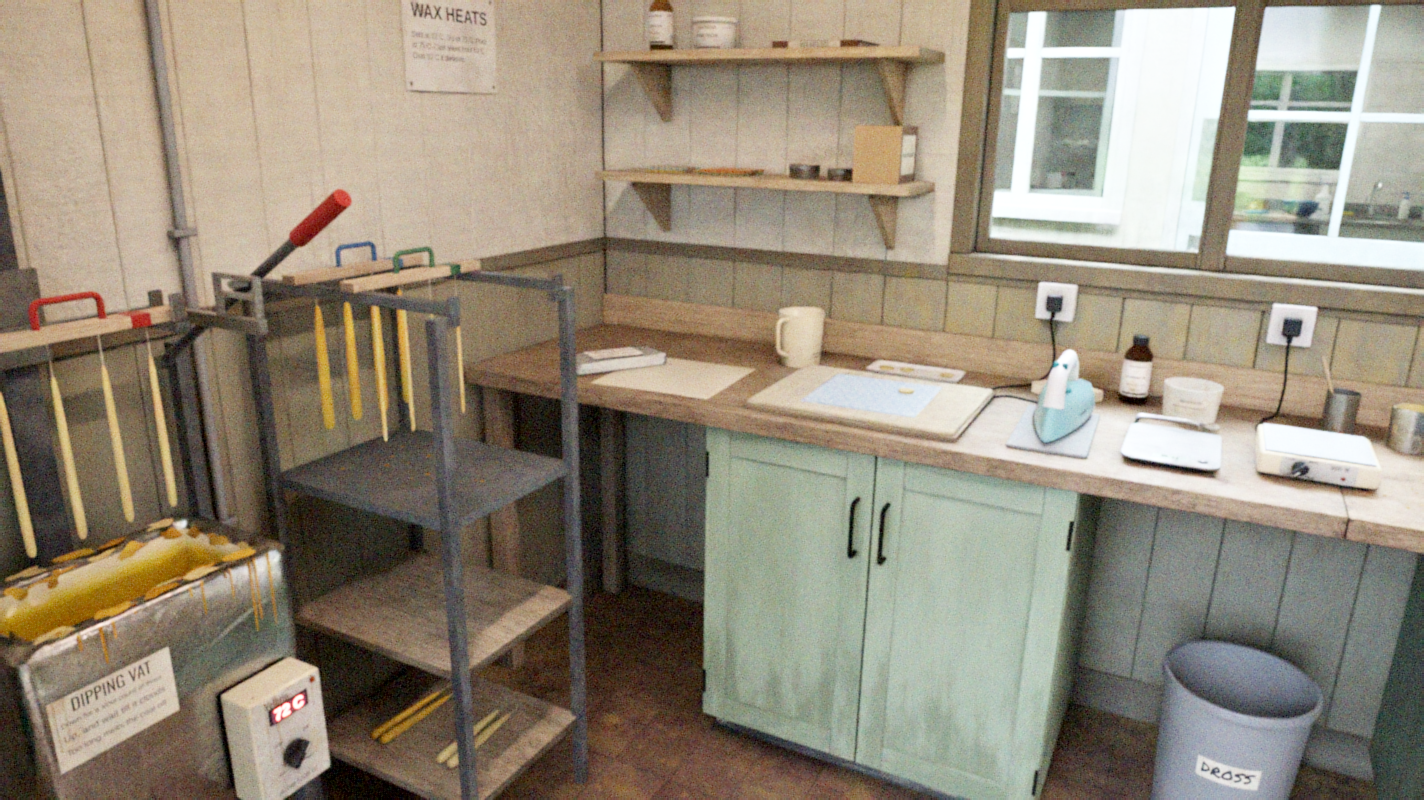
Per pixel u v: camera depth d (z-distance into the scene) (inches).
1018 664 74.52
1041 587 71.84
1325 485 65.70
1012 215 149.46
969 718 77.71
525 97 95.37
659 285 109.58
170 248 65.09
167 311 55.13
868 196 95.55
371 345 82.45
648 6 101.49
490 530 100.90
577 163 104.69
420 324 87.29
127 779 52.33
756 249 102.53
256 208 70.54
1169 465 68.46
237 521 73.21
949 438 73.17
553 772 86.86
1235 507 63.34
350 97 76.54
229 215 68.67
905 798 84.25
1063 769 88.29
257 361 69.69
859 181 87.46
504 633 73.91
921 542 75.80
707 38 92.34
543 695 98.46
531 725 82.01
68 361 60.18
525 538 106.67
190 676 54.99
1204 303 83.53
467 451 78.87
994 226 152.76
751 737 92.34
